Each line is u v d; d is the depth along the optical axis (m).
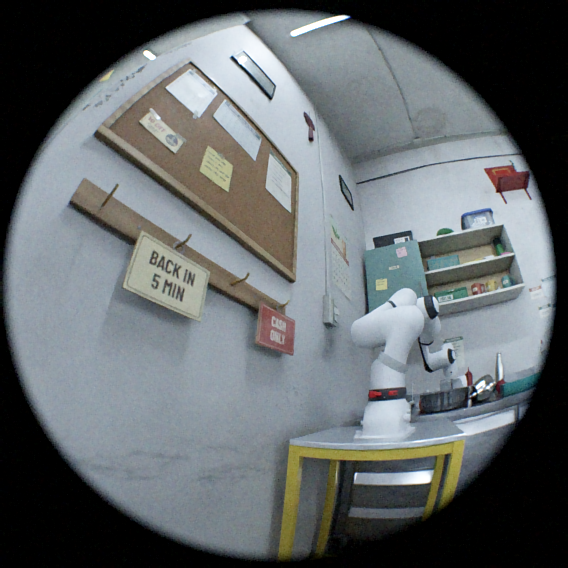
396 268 1.518
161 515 0.254
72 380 0.236
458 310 1.346
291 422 0.664
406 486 0.683
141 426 0.311
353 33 1.044
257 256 0.672
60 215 0.252
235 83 0.740
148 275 0.355
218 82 0.645
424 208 1.797
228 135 0.631
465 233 1.326
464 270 1.308
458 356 1.270
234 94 0.720
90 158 0.294
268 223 0.730
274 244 0.737
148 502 0.251
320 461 0.766
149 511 0.241
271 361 0.644
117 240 0.346
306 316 0.854
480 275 1.334
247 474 0.469
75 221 0.277
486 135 1.526
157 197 0.426
